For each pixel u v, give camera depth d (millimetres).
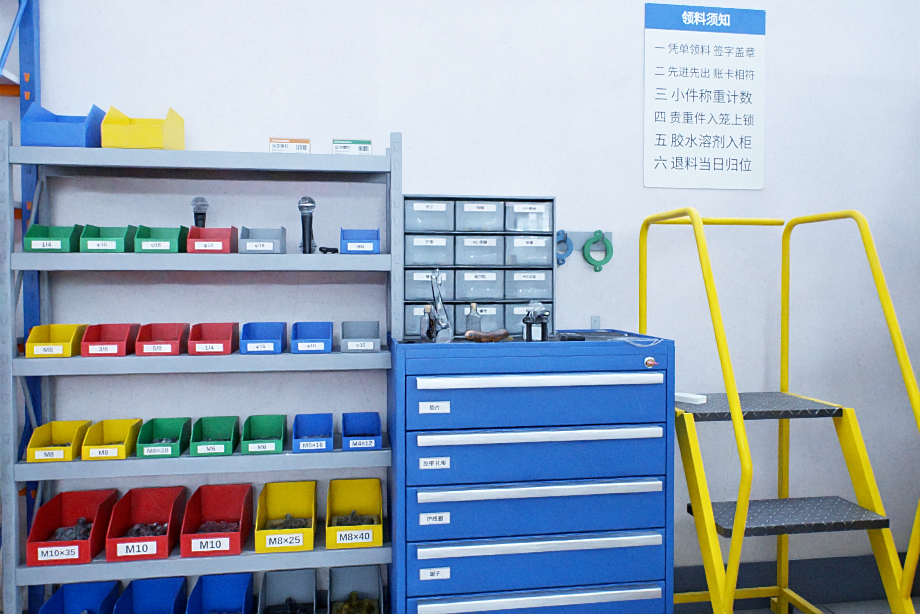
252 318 2200
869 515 1896
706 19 2400
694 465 1903
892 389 2546
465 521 1829
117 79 2124
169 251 1895
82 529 2025
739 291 2446
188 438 2020
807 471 2503
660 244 2398
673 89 2389
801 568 2500
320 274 2229
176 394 2172
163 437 2047
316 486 2178
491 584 1844
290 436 2160
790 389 2485
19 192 2090
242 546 1975
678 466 2428
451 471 1820
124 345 1884
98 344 1871
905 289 2544
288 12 2194
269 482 2220
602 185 2362
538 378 1814
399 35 2248
